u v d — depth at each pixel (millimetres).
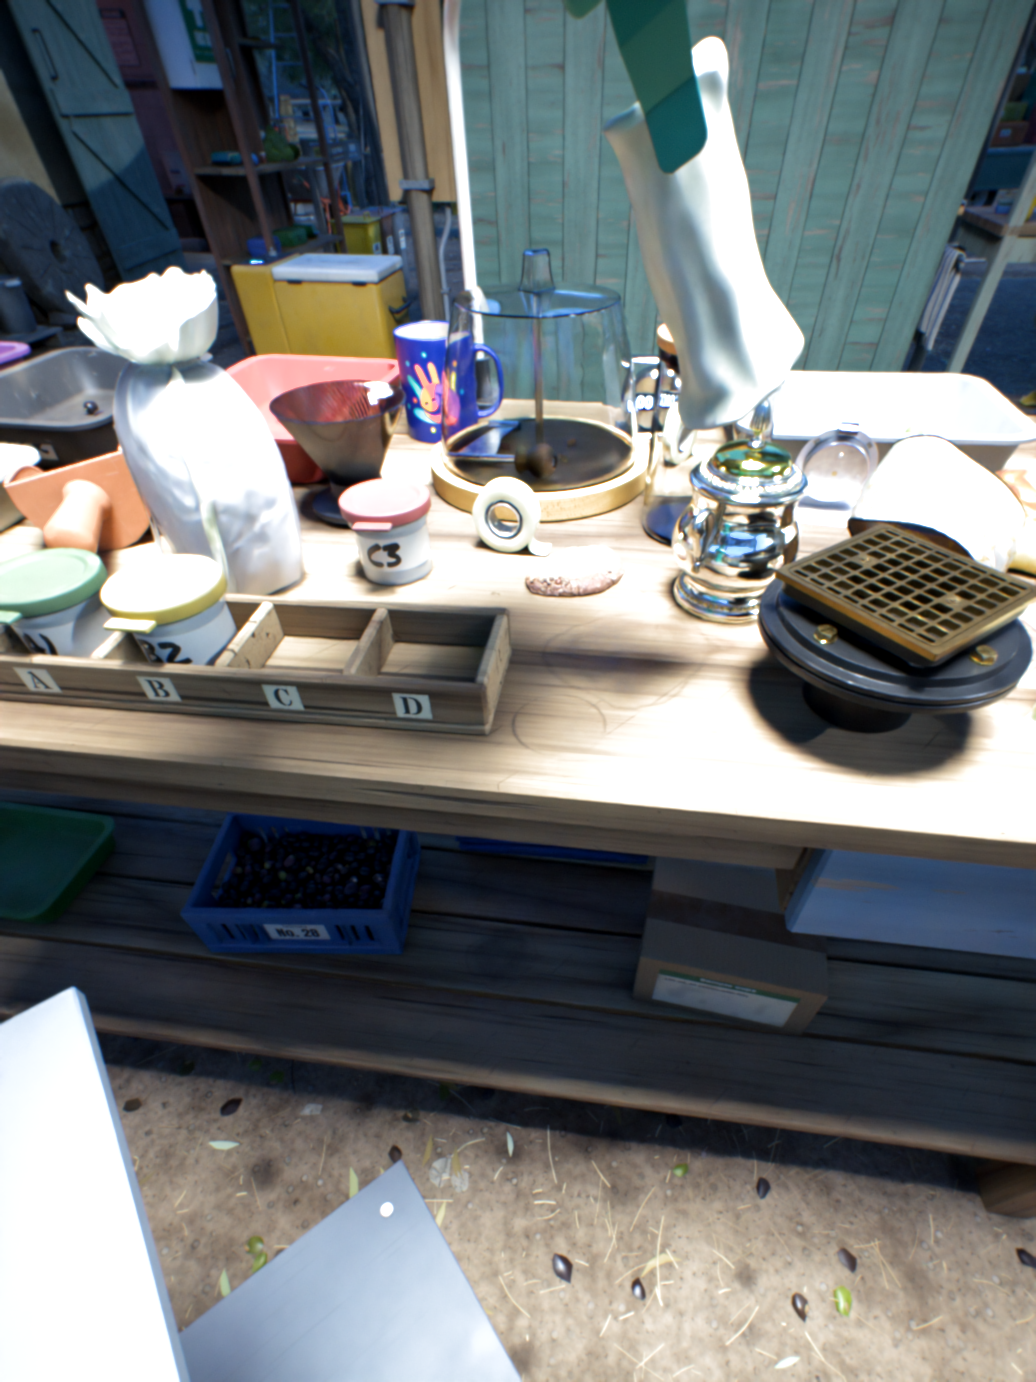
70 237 4648
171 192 6949
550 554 553
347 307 2680
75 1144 287
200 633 394
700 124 217
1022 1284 902
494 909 1036
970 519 416
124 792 483
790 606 370
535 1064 869
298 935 948
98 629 411
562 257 2426
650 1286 899
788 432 607
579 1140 1026
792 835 360
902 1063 866
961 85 2019
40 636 396
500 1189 980
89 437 652
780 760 378
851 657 336
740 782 366
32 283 4402
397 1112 1055
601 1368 842
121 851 1120
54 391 801
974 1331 868
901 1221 949
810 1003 819
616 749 385
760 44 2007
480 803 376
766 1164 1000
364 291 2632
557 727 399
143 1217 274
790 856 434
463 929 1011
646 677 432
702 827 366
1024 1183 877
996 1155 794
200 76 3267
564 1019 912
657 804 358
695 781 367
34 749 396
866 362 2540
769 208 2258
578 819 375
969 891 405
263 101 3984
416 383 688
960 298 5166
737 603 472
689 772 372
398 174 2394
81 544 472
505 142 2226
